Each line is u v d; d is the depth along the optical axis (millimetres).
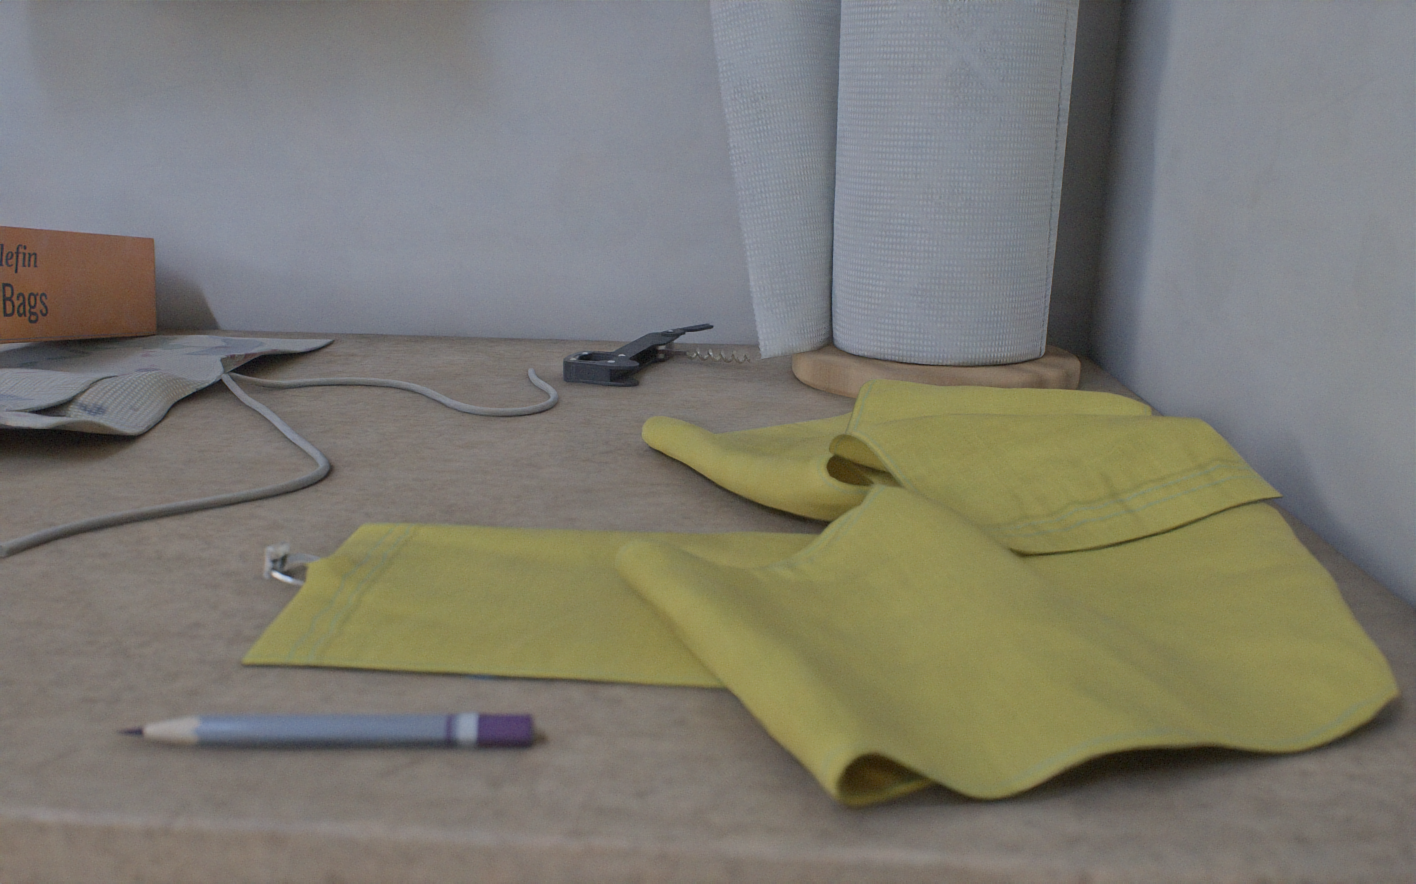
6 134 837
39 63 825
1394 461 418
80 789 275
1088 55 784
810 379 703
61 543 430
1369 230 441
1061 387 681
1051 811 274
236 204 839
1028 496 453
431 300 846
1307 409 487
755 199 699
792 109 699
